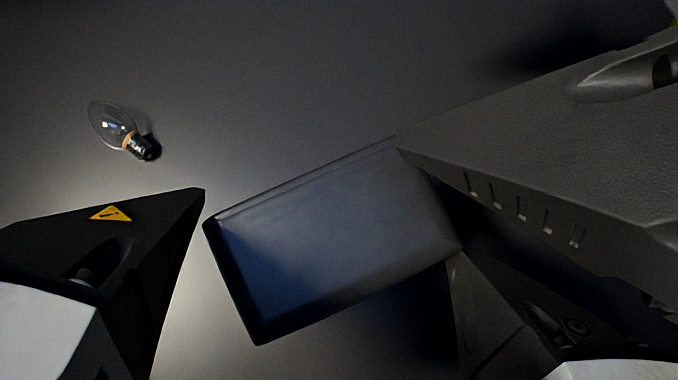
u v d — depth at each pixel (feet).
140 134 0.611
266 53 0.655
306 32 0.668
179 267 0.287
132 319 0.188
